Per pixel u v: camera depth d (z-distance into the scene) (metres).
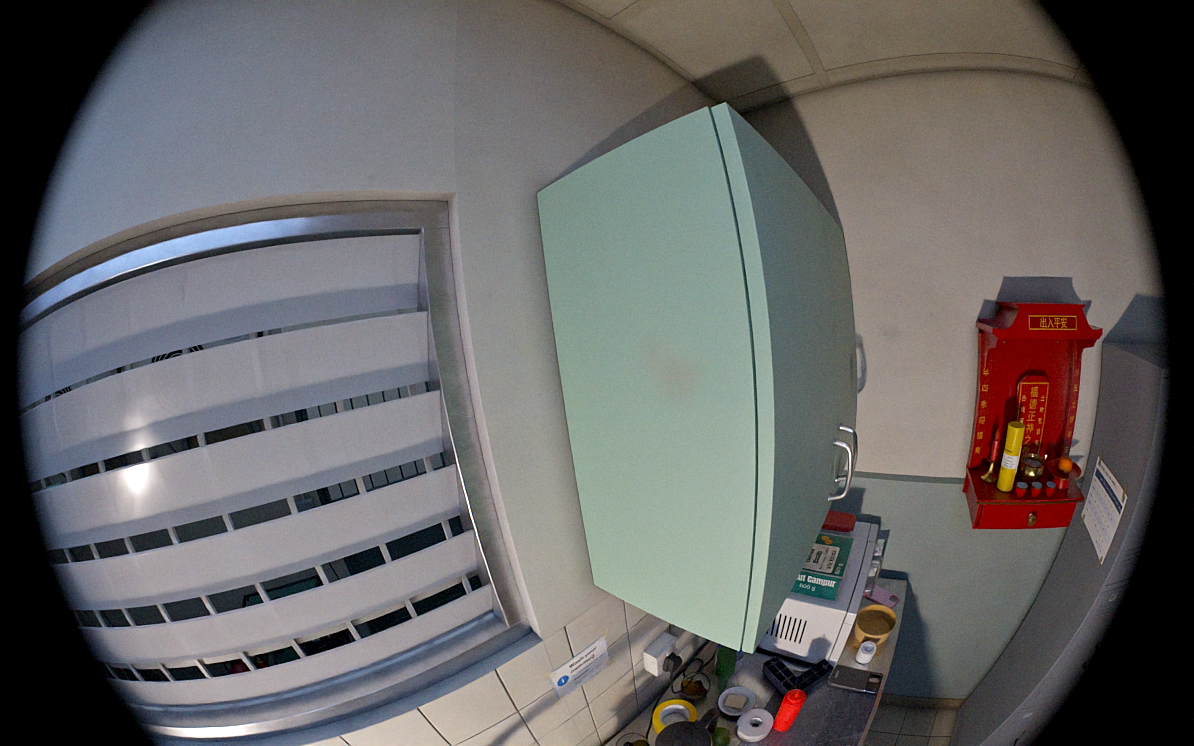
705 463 0.374
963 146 0.522
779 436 0.325
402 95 0.339
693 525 0.398
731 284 0.318
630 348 0.423
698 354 0.358
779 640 0.770
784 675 0.656
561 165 0.530
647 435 0.428
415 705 0.330
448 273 0.440
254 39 0.160
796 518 0.409
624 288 0.413
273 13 0.160
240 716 0.139
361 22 0.265
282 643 0.285
